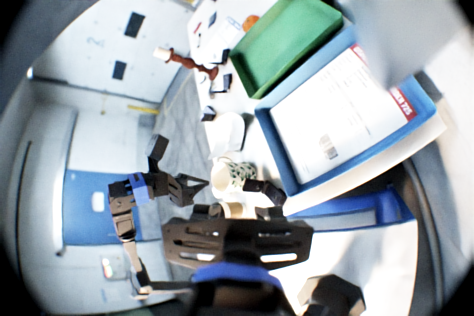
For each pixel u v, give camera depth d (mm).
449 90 138
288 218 1040
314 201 339
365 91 270
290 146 394
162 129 4097
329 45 302
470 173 130
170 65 3601
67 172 2551
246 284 75
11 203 1170
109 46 2508
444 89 153
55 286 1166
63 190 2383
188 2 2479
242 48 561
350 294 258
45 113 2554
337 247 330
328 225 801
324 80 340
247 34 515
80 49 2174
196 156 2567
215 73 684
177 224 138
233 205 450
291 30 422
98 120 3813
